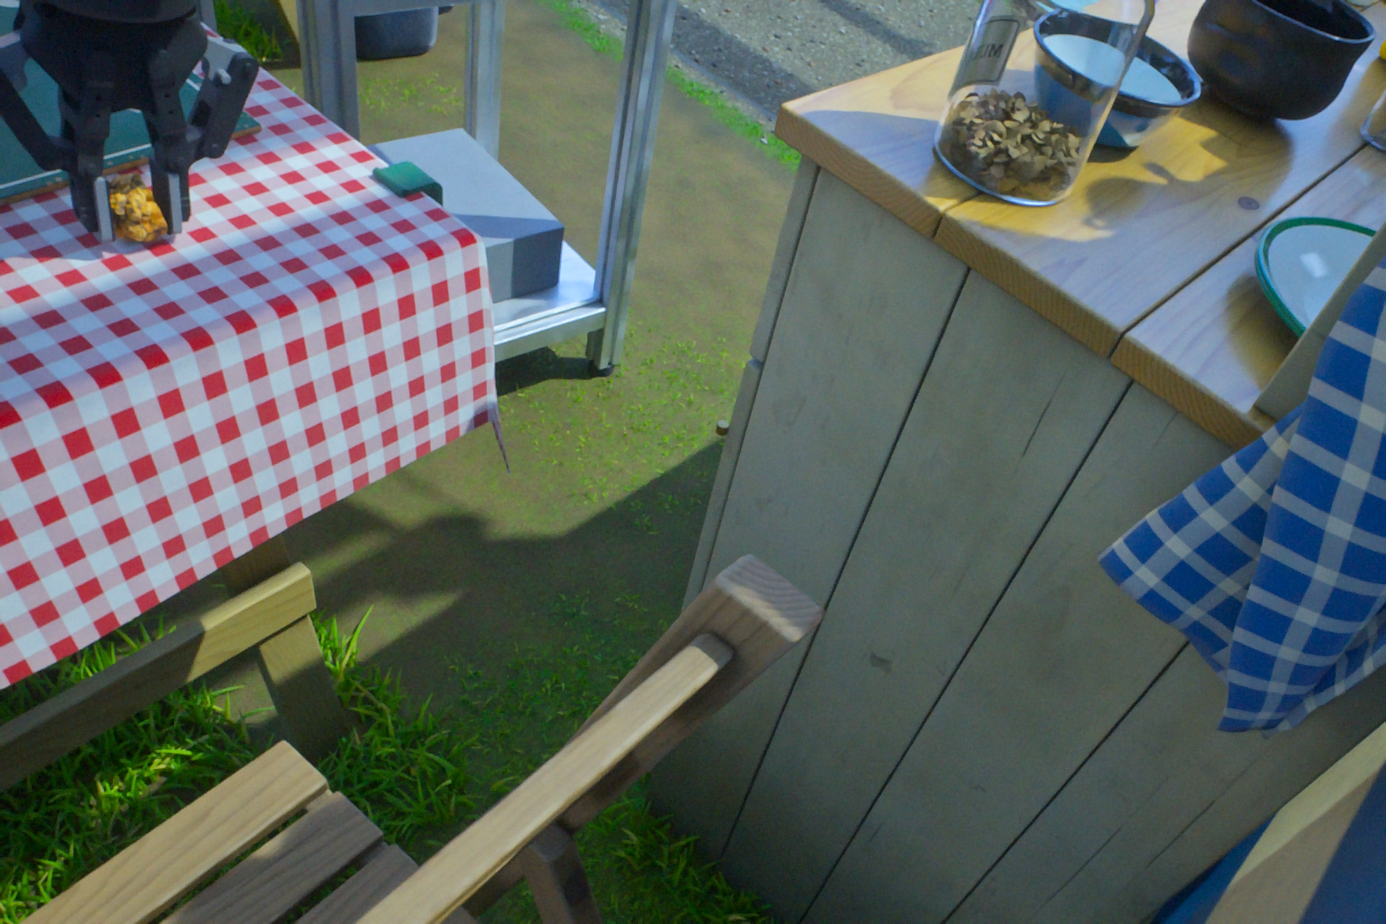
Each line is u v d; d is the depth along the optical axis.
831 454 0.776
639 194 1.468
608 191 1.468
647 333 1.799
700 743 1.113
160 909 0.664
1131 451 0.625
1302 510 0.488
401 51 2.102
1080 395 0.626
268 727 1.213
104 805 1.084
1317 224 0.679
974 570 0.752
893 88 0.679
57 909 0.641
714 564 0.933
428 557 1.412
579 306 1.582
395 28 2.051
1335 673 0.560
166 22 0.513
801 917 1.186
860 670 0.888
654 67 1.331
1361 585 0.498
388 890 0.705
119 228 0.569
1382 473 0.458
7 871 1.020
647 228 1.979
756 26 2.614
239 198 0.631
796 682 0.953
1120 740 0.753
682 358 1.784
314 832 0.714
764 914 1.237
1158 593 0.587
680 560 1.524
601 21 2.425
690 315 1.858
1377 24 1.080
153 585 0.610
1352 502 0.473
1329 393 0.458
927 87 0.693
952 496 0.728
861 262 0.670
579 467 1.579
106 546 0.574
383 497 1.451
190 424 0.577
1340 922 0.490
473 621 1.372
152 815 1.111
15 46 0.481
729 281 1.946
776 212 2.125
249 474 0.626
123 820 1.083
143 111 0.534
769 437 0.806
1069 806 0.822
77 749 1.136
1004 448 0.680
